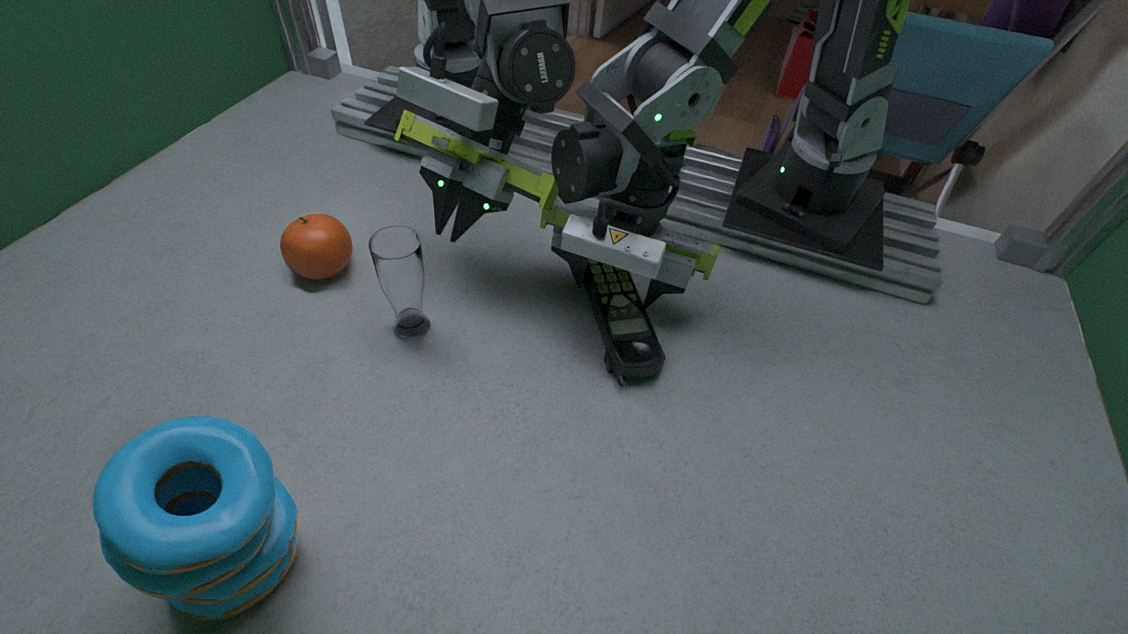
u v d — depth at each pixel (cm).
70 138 68.9
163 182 75.7
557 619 43.1
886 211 73.8
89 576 43.4
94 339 58.1
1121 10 116.4
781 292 68.0
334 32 126.4
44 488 47.7
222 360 57.2
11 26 60.2
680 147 51.2
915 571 46.9
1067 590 46.6
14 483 47.8
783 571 46.4
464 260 68.8
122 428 51.7
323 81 96.0
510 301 64.7
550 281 67.1
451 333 61.1
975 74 119.8
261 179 77.2
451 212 59.5
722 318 64.7
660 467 51.9
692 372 59.3
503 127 53.8
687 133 50.8
